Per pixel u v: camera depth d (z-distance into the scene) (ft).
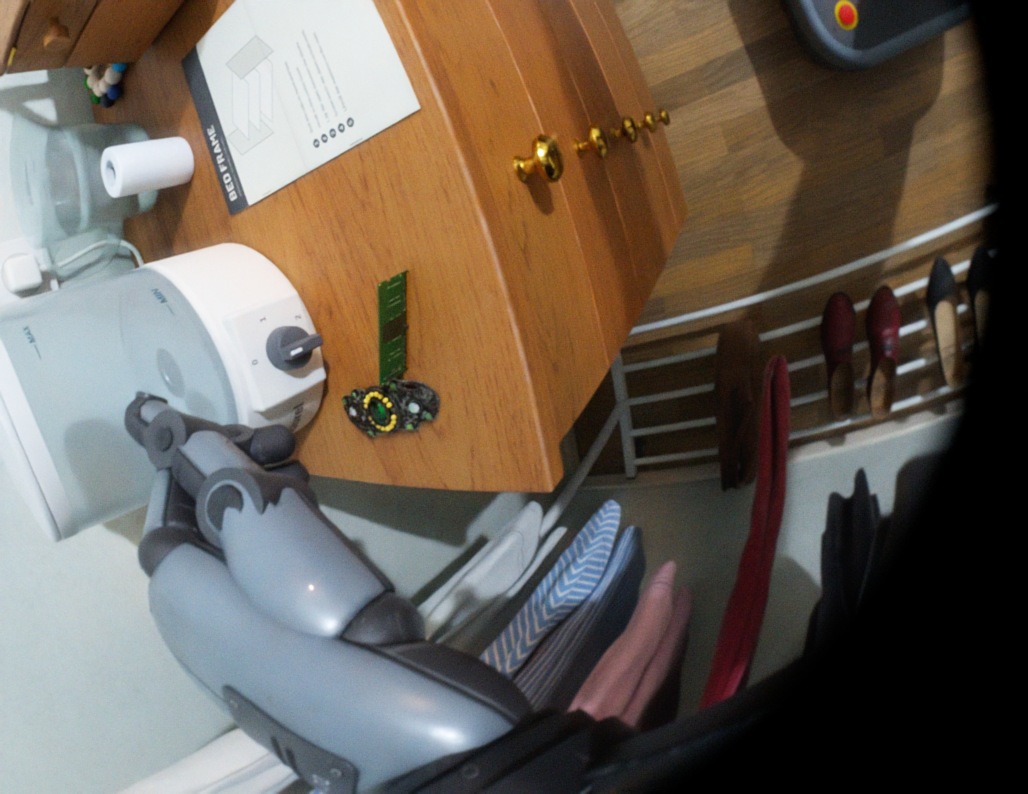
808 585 1.141
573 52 1.781
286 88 1.250
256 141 1.365
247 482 0.373
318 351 1.306
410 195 1.057
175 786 0.565
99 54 1.540
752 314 2.665
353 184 1.163
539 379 0.936
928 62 1.271
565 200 1.321
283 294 1.276
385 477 1.245
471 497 2.973
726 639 0.555
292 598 0.280
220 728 1.525
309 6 1.148
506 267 0.951
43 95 2.087
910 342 1.514
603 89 1.922
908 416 1.425
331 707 0.201
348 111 1.126
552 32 1.694
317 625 0.261
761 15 2.307
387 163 1.085
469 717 0.170
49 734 1.097
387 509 2.550
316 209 1.261
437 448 1.104
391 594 0.295
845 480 1.576
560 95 1.519
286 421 1.266
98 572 1.606
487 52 1.255
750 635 0.516
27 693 1.161
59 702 1.215
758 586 0.652
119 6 1.331
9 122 1.963
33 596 1.403
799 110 2.224
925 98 1.345
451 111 0.978
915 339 1.477
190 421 0.464
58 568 1.518
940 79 1.209
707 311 2.680
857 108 1.838
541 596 1.052
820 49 1.653
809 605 1.014
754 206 2.609
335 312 1.276
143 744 1.292
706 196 2.904
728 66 2.603
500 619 1.262
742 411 1.987
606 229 1.481
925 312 1.419
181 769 0.618
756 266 2.629
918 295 1.483
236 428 0.603
